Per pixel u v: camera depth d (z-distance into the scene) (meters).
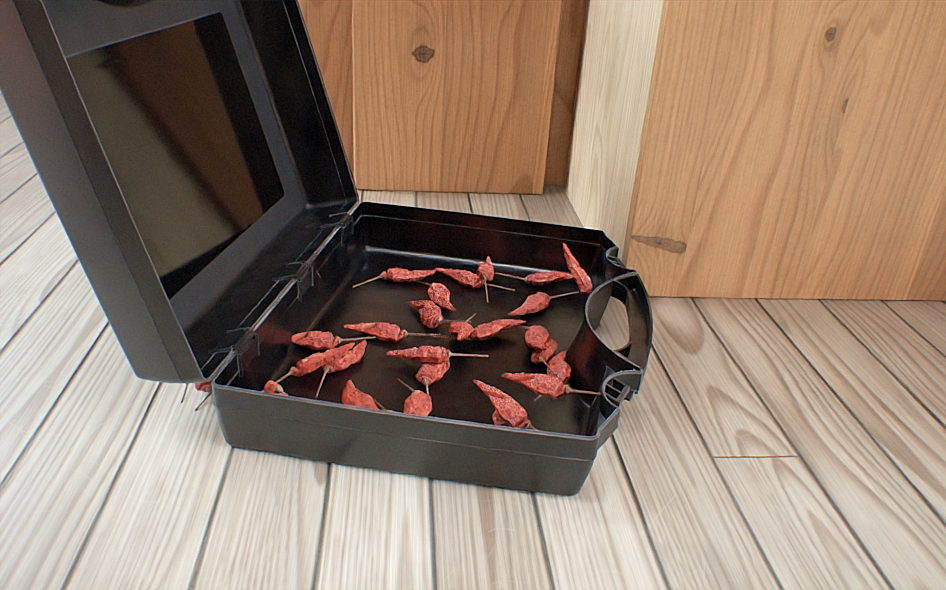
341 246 0.939
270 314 0.740
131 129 0.690
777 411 0.760
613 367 0.717
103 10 0.677
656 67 0.836
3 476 0.617
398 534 0.588
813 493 0.657
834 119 0.873
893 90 0.864
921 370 0.845
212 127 0.818
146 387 0.733
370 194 1.215
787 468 0.684
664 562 0.579
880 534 0.618
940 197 0.930
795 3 0.811
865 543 0.608
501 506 0.621
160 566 0.547
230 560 0.556
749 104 0.857
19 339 0.792
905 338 0.907
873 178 0.911
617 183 0.976
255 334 0.704
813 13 0.818
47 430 0.669
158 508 0.596
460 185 1.237
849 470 0.687
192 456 0.651
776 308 0.955
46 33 0.520
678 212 0.910
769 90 0.852
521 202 1.224
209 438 0.673
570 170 1.240
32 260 0.948
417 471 0.637
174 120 0.754
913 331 0.923
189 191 0.762
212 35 0.843
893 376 0.831
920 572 0.585
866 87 0.859
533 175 1.240
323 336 0.793
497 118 1.193
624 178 0.946
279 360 0.768
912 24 0.832
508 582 0.553
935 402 0.791
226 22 0.878
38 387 0.723
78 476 0.622
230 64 0.872
